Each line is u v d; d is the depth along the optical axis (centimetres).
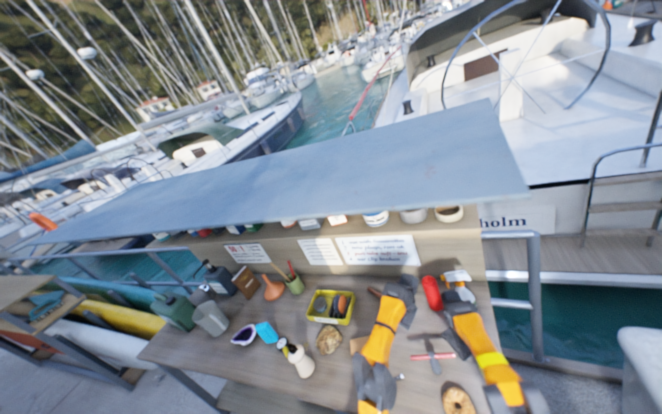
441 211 92.6
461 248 108.8
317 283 147.9
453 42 524.4
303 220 110.7
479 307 107.0
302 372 105.8
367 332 113.8
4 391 310.3
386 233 93.4
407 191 53.5
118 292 253.1
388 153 73.3
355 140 93.7
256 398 180.5
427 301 116.1
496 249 240.9
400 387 94.0
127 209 123.0
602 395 142.4
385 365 66.1
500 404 52.4
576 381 148.8
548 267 212.9
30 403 280.6
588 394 143.9
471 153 57.3
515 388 54.5
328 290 134.8
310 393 102.7
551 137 242.3
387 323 74.3
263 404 175.8
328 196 64.1
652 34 280.2
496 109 331.2
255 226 127.5
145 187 152.9
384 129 92.2
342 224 107.3
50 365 311.2
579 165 201.1
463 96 414.1
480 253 107.4
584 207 206.5
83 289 271.7
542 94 320.3
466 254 109.9
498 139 58.2
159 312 149.3
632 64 266.2
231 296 165.9
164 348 150.6
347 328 118.6
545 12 415.0
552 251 223.0
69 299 222.0
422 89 466.3
